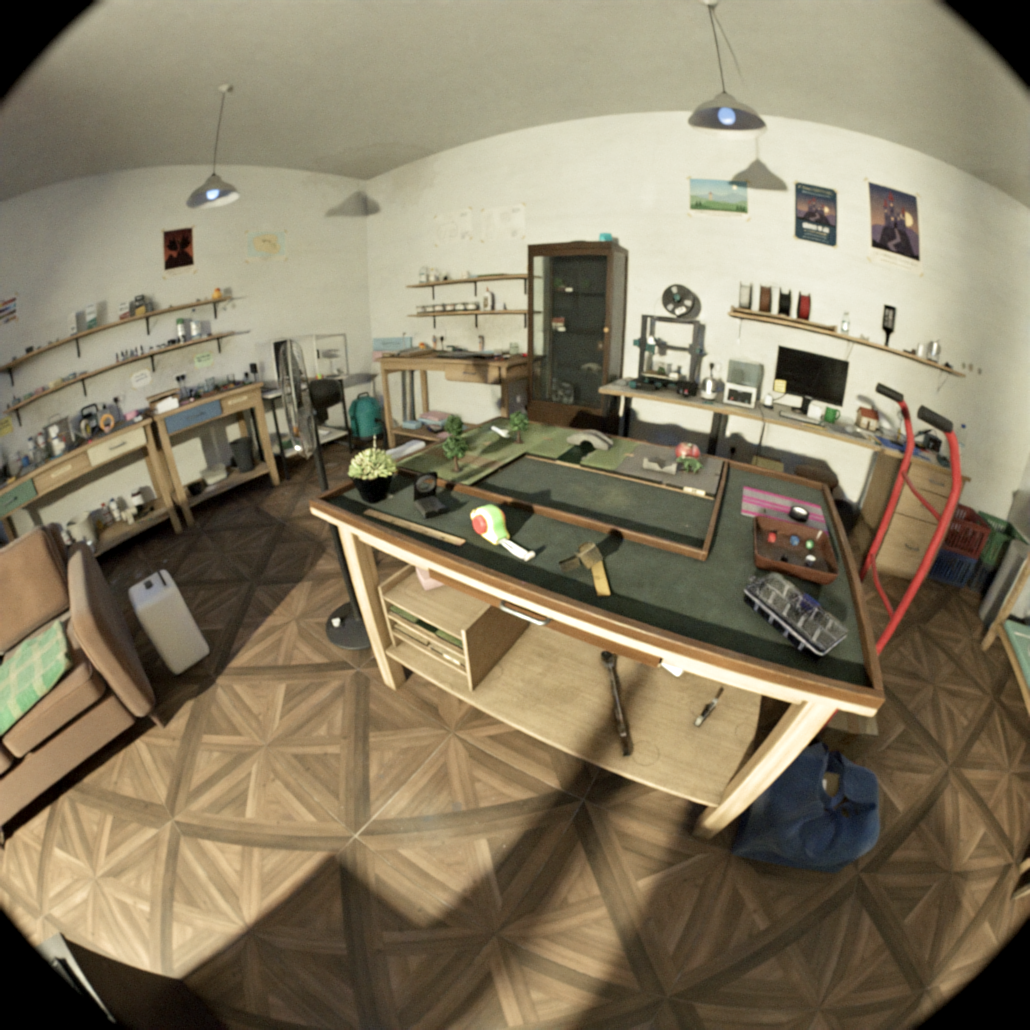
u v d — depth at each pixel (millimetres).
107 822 539
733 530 880
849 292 1760
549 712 1041
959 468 503
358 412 3626
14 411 1147
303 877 674
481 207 2810
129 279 1720
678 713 1008
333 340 3631
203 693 1178
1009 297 958
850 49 484
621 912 646
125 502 2178
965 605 1406
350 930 563
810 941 403
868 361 1863
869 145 1162
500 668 1190
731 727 939
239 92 1085
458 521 927
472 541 851
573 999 425
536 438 1409
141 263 1754
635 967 492
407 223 3217
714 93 1403
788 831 605
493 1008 404
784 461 2451
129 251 1619
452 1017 370
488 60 1345
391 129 2148
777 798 713
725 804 708
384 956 512
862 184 1355
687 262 2267
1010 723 640
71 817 451
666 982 433
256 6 445
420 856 800
